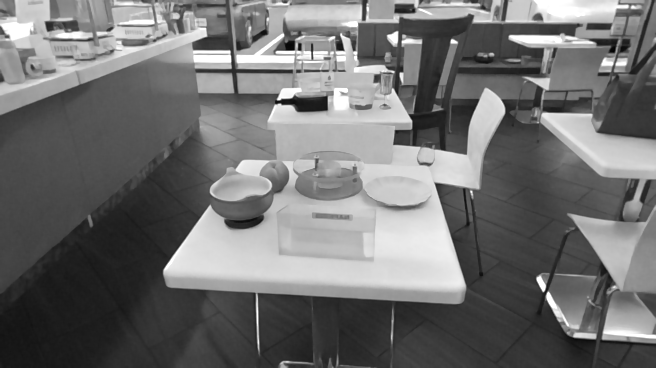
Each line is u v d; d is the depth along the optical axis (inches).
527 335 66.97
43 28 109.97
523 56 180.86
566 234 63.58
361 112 71.39
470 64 181.73
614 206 104.98
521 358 62.90
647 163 51.42
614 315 69.35
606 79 198.49
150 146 121.54
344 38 158.73
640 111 58.06
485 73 179.17
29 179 76.02
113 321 69.86
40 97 72.26
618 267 53.72
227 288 32.57
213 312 71.71
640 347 64.74
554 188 114.09
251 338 66.49
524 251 87.66
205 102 194.86
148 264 83.84
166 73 130.96
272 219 39.53
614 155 53.77
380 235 37.02
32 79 73.78
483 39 189.67
